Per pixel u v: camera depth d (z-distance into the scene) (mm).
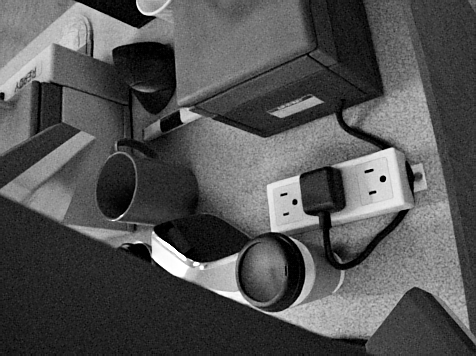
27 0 3302
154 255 513
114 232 654
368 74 437
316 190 434
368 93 450
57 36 914
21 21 3300
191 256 478
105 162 577
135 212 543
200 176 606
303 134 517
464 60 686
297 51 367
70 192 93
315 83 421
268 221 529
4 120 634
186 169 611
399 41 459
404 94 449
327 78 414
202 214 566
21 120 597
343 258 465
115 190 602
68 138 84
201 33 436
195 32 442
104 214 565
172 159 645
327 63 388
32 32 3132
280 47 374
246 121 491
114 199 598
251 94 432
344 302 456
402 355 95
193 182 601
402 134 445
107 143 666
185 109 622
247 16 402
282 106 462
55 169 68
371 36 480
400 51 457
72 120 629
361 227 458
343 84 427
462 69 647
